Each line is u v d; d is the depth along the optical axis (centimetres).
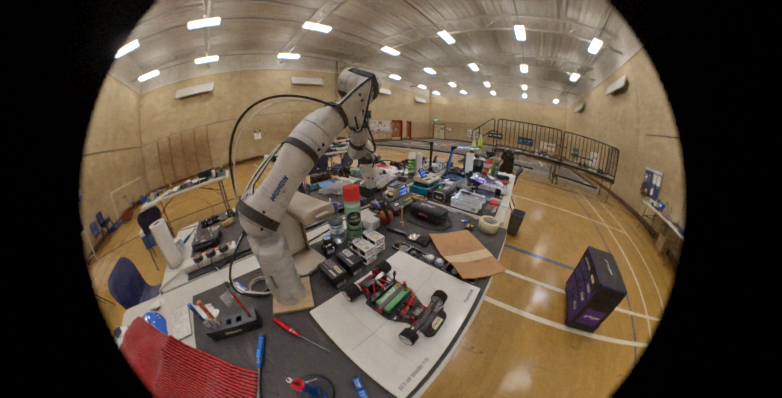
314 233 78.6
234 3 199.8
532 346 63.3
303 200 43.2
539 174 530.4
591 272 61.7
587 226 178.2
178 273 37.9
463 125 1950.9
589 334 43.0
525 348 64.3
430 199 114.2
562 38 294.7
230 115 708.2
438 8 456.9
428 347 30.6
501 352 68.5
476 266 55.0
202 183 182.9
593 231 161.2
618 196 273.3
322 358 28.3
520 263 142.3
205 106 569.2
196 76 445.1
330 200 114.2
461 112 1906.8
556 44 361.9
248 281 46.9
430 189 117.4
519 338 73.1
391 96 1612.0
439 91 1990.6
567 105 984.3
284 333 32.8
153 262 95.1
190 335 20.1
